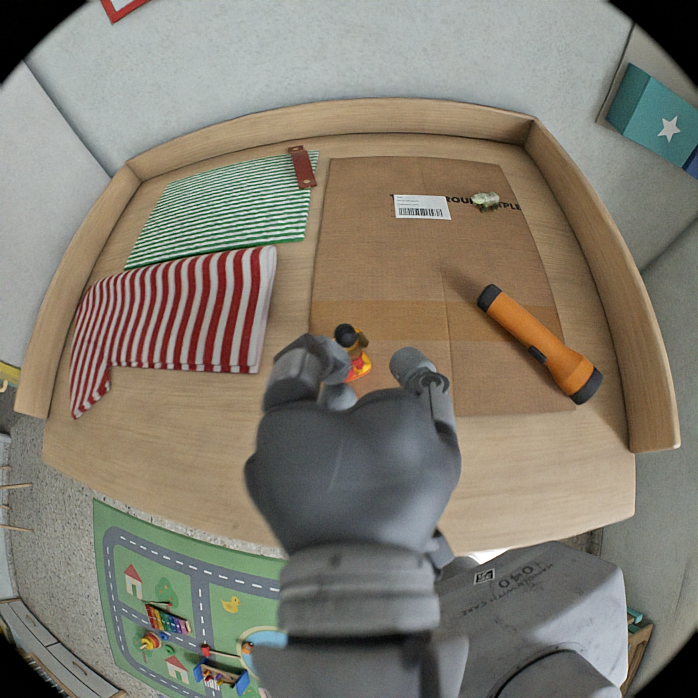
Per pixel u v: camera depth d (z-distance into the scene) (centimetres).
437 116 38.1
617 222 52.7
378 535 8.2
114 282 34.3
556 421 24.5
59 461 28.2
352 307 30.5
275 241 35.0
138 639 80.0
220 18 20.2
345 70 32.9
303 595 6.8
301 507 8.6
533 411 24.8
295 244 34.9
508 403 25.4
